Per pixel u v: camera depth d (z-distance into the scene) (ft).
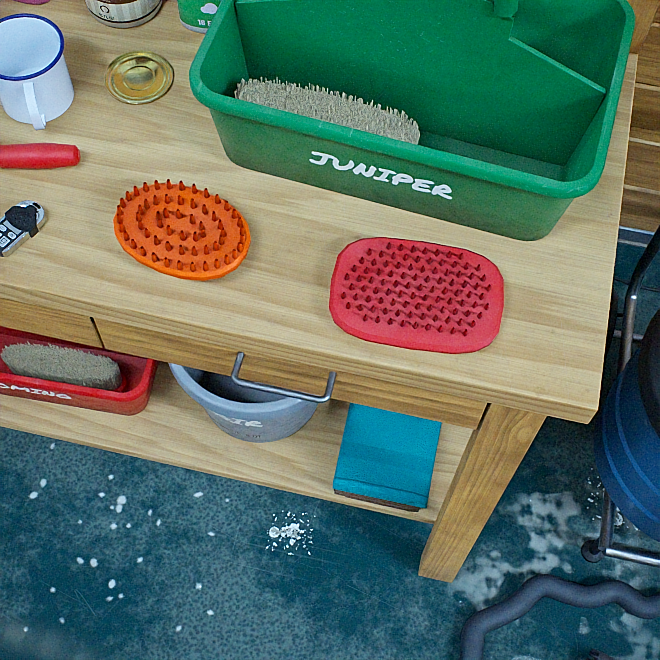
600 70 3.450
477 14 3.043
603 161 3.033
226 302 3.270
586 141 3.267
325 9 3.211
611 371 6.317
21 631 5.519
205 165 3.513
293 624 5.570
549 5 3.437
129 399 5.004
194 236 3.230
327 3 3.186
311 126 3.071
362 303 3.202
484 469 4.050
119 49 3.742
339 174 3.336
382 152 3.073
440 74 3.312
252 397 5.439
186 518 5.827
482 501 4.386
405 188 3.291
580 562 5.765
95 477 5.925
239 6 3.314
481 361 3.195
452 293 3.226
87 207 3.423
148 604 5.600
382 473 5.104
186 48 3.752
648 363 4.759
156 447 5.325
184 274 3.202
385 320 3.176
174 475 5.942
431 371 3.175
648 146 5.936
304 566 5.717
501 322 3.260
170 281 3.300
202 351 3.653
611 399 5.448
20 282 3.285
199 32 3.776
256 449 5.333
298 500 5.891
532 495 5.939
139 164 3.509
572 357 3.209
